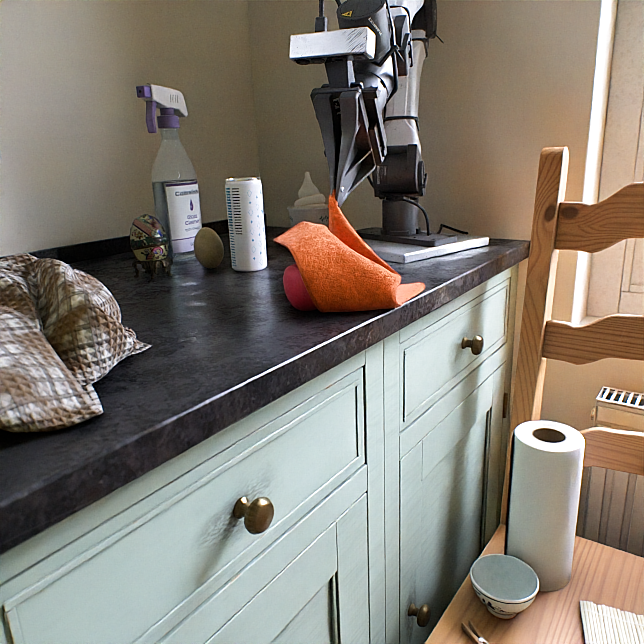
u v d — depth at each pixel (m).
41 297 0.453
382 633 0.763
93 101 0.977
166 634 0.436
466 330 0.867
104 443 0.349
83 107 0.964
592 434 0.866
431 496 0.862
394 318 0.620
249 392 0.440
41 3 0.884
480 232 1.061
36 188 0.918
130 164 1.053
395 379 0.688
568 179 0.948
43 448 0.346
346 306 0.597
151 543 0.408
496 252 0.909
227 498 0.469
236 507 0.476
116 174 1.032
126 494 0.381
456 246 0.921
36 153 0.910
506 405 1.074
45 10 0.891
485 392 0.980
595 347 0.848
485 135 1.009
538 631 0.740
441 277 0.752
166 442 0.378
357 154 0.674
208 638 0.471
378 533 0.710
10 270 0.467
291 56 0.611
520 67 0.947
